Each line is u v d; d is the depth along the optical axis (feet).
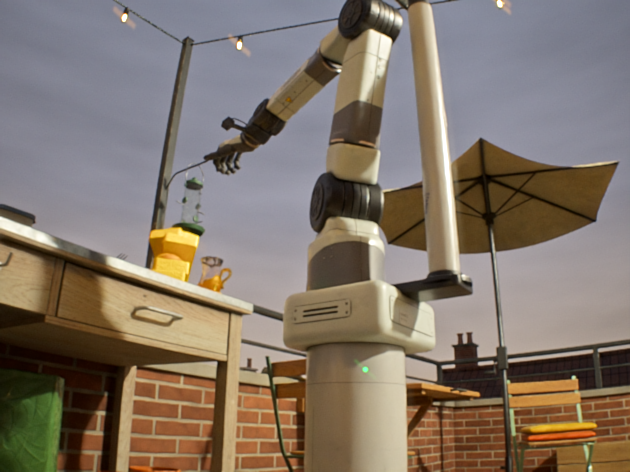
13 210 3.872
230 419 4.197
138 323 3.652
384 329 2.491
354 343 2.647
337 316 2.613
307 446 2.622
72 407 4.705
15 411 3.519
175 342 3.907
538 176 11.635
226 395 4.226
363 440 2.464
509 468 9.973
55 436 3.610
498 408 12.374
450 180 2.897
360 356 2.621
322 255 2.958
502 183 12.663
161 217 6.870
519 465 8.222
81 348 4.044
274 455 7.022
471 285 2.724
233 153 4.660
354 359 2.617
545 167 10.450
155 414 5.528
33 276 3.035
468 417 12.728
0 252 2.874
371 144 3.176
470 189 12.938
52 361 4.642
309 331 2.687
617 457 9.553
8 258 2.722
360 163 3.148
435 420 11.933
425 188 2.906
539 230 13.462
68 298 3.214
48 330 3.324
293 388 6.108
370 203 3.125
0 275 2.847
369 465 2.423
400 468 2.508
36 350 4.527
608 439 10.648
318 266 2.957
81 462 4.630
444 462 11.951
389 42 3.243
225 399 4.214
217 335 4.303
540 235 13.578
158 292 3.870
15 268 2.940
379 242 3.040
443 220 2.774
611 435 10.641
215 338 4.276
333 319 2.627
